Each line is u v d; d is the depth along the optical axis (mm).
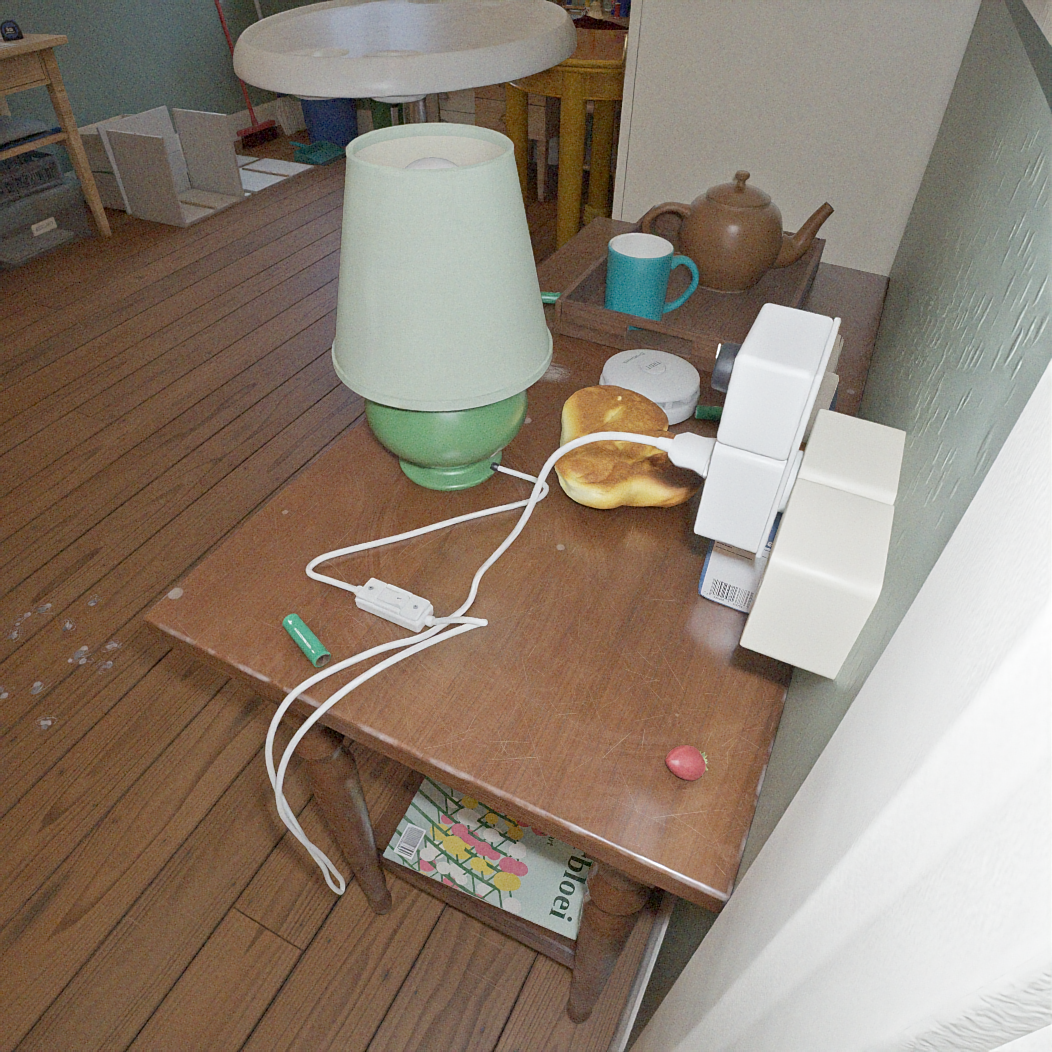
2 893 1101
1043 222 217
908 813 110
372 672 509
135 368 2256
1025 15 401
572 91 2298
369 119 4101
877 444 369
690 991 283
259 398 2136
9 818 1193
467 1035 985
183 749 1301
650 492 631
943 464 256
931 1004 90
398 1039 980
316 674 513
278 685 520
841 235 1116
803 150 1065
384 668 514
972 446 221
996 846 86
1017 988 76
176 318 2500
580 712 507
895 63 943
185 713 1356
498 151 551
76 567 1626
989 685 91
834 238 1124
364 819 870
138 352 2329
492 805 478
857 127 1013
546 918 907
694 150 1136
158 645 1471
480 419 609
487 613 571
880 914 118
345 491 675
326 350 2342
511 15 1523
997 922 80
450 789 1033
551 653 544
